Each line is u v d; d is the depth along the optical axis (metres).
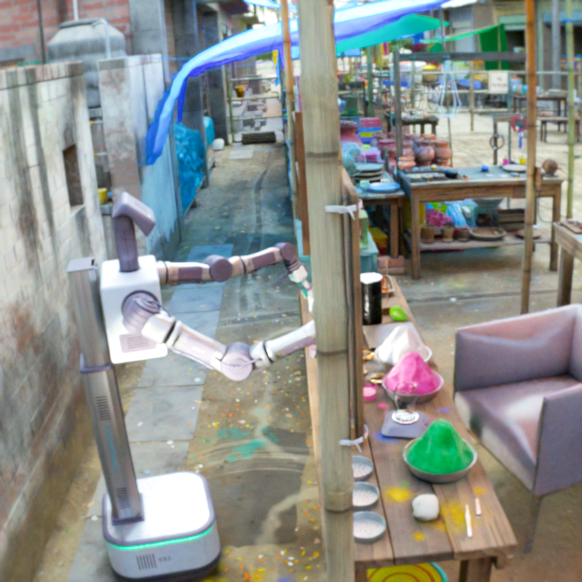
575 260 5.852
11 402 2.563
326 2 0.880
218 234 7.320
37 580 2.544
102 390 2.309
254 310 5.202
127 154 5.158
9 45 6.347
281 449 3.405
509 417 2.667
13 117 2.715
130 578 2.443
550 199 8.042
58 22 6.294
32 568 2.560
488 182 5.324
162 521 2.507
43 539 2.726
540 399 2.711
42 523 2.740
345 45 8.304
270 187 9.481
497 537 1.603
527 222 4.067
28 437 2.711
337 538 1.179
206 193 9.393
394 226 5.623
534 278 5.483
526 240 4.107
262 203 8.574
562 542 2.579
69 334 3.376
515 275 5.577
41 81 3.102
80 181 3.713
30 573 2.531
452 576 2.478
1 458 2.416
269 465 3.279
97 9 6.271
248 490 3.097
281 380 4.114
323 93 0.915
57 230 3.279
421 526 1.674
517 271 5.666
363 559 1.577
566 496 2.856
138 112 5.304
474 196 5.388
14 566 2.396
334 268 1.006
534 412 2.639
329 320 1.029
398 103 5.734
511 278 5.515
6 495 2.422
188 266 2.598
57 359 3.153
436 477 1.804
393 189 5.518
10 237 2.674
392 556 1.579
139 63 5.404
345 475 1.135
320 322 1.036
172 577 2.473
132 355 2.225
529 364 2.891
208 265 2.654
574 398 2.319
